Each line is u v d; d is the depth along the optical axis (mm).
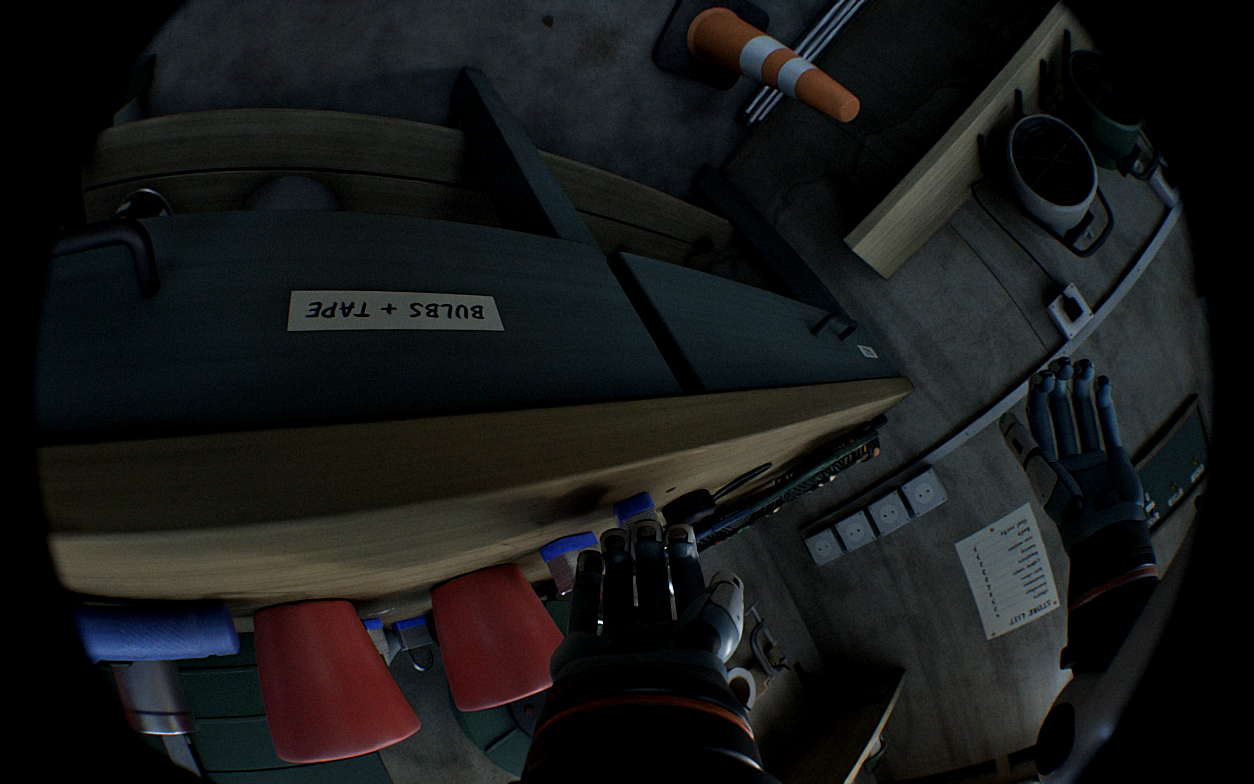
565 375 212
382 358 157
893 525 776
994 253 592
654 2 602
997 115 374
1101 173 311
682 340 300
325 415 129
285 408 119
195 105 304
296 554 113
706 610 143
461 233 236
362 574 168
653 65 758
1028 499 556
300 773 151
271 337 128
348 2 354
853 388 457
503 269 237
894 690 677
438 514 137
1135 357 331
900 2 551
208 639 99
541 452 167
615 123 880
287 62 384
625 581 205
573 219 378
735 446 260
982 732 505
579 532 291
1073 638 77
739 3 622
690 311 336
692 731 66
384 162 523
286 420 118
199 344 104
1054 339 504
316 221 174
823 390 388
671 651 122
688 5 610
